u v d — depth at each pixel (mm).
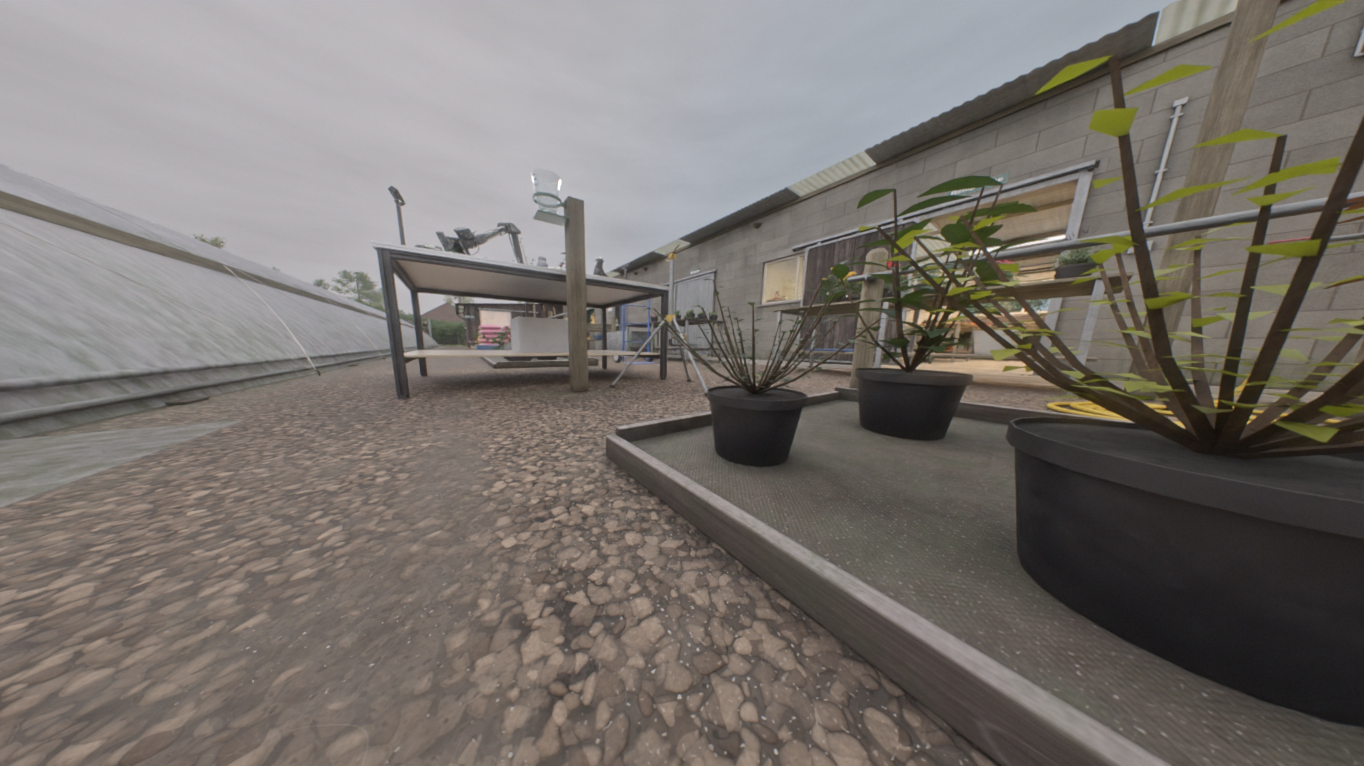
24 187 1481
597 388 1497
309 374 1923
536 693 190
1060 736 140
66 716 176
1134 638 194
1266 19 1096
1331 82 1642
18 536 333
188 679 195
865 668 207
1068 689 169
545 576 286
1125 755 131
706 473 448
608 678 199
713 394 488
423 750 163
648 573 291
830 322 3902
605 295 2036
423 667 204
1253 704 163
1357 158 119
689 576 288
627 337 5103
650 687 194
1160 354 192
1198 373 246
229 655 211
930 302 2068
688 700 187
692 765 158
